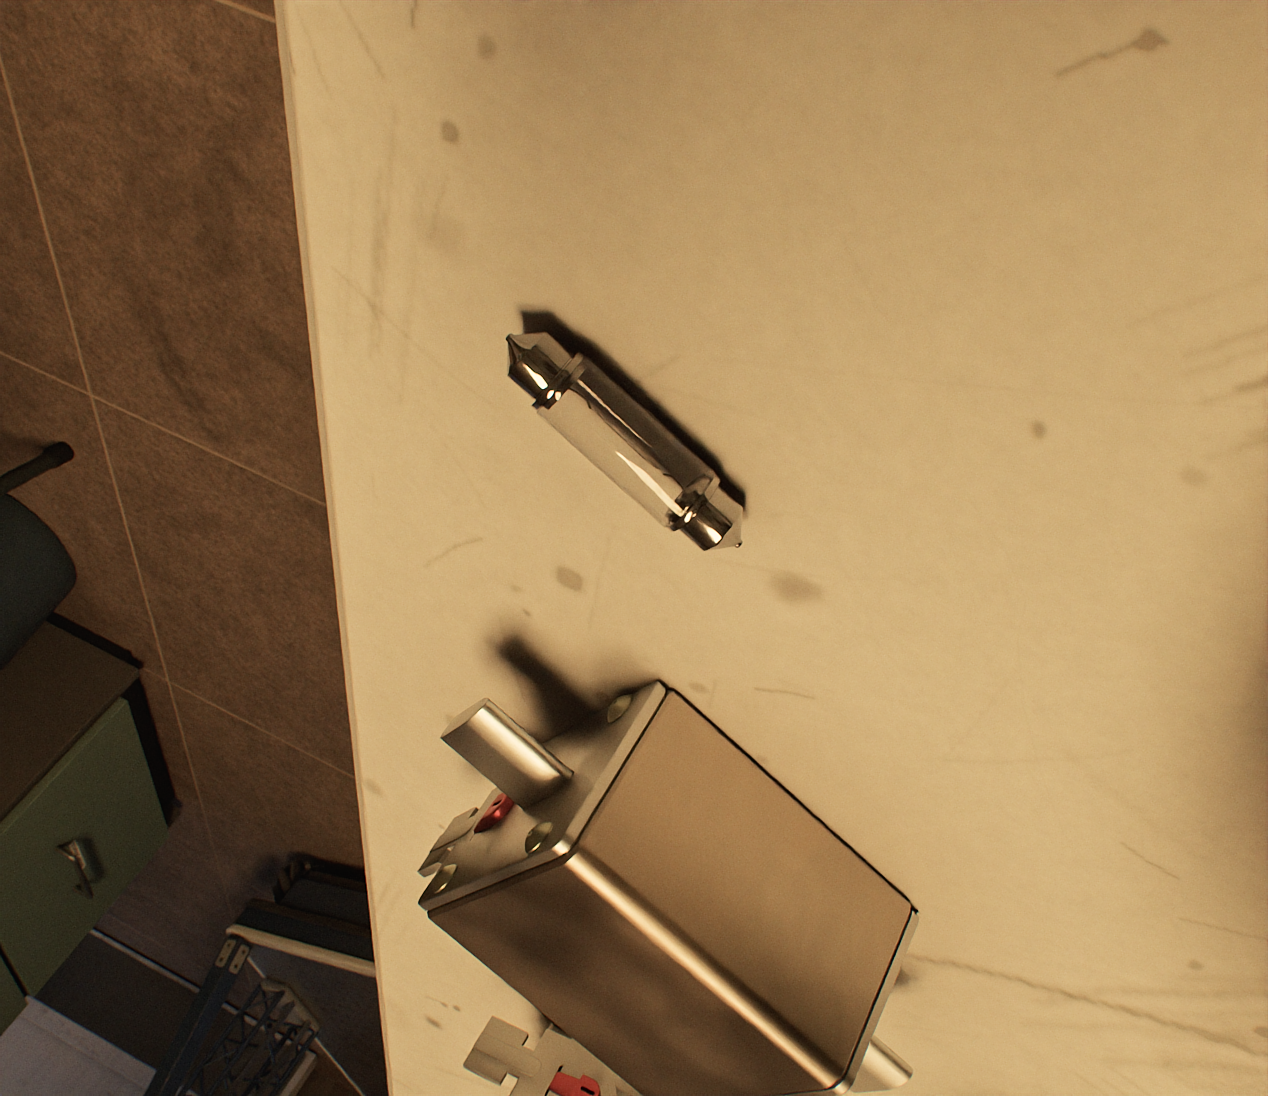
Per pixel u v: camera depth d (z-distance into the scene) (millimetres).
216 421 1611
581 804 174
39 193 1477
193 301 1479
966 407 134
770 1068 182
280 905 2235
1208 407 122
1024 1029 204
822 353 138
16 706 2059
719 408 149
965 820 177
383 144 146
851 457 145
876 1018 185
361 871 2304
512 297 152
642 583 176
